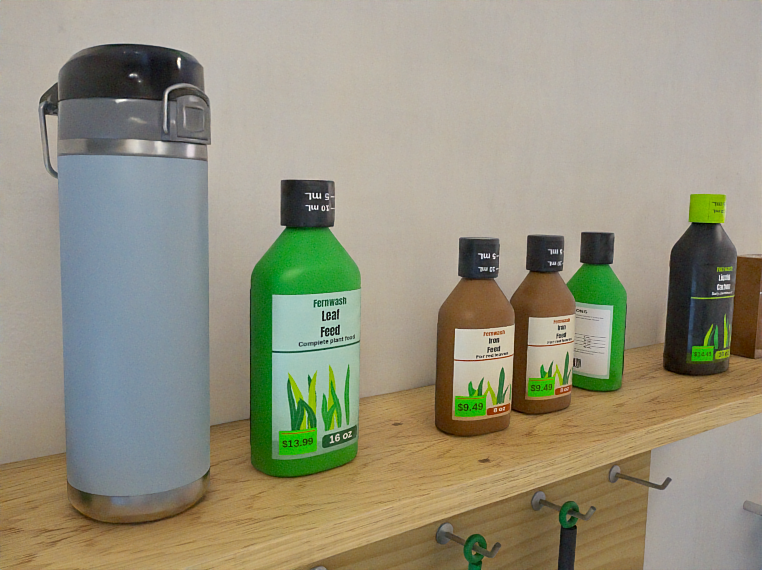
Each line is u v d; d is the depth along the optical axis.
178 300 0.392
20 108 0.471
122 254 0.375
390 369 0.682
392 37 0.642
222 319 0.573
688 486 1.038
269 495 0.443
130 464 0.388
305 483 0.463
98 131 0.368
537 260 0.617
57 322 0.499
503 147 0.740
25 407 0.493
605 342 0.690
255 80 0.568
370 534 0.425
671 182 0.928
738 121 1.011
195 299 0.402
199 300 0.406
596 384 0.697
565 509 0.766
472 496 0.474
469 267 0.555
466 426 0.556
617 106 0.845
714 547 1.104
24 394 0.491
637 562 0.948
